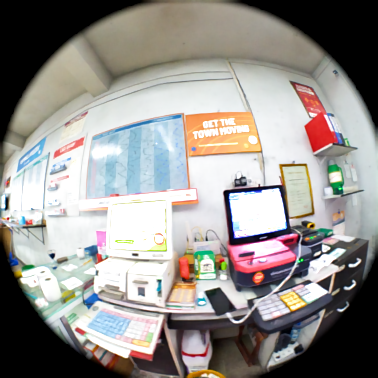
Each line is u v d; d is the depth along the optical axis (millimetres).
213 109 993
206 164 939
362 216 709
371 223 565
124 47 799
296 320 168
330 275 307
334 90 754
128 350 175
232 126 943
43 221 1010
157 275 393
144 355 170
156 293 357
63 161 1074
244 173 910
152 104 1050
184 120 998
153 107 1044
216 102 1001
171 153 961
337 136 598
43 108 1062
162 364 305
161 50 957
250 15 472
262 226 571
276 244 474
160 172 949
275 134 926
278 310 225
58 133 1172
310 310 174
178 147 962
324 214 806
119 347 178
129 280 384
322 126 682
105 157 1012
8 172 1403
